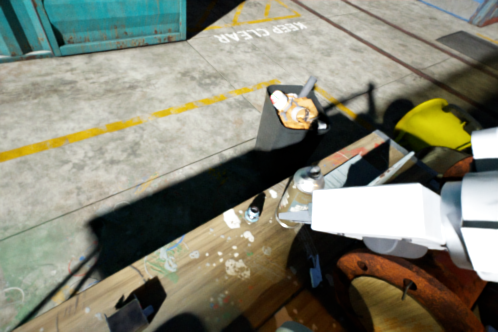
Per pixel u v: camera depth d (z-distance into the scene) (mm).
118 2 2136
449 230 187
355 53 3185
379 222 186
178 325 468
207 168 1684
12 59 2045
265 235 604
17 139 1595
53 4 1919
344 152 837
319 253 599
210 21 3113
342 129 2185
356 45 3342
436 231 182
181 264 534
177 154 1719
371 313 443
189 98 2121
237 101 2202
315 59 2927
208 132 1902
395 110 2501
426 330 369
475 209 175
